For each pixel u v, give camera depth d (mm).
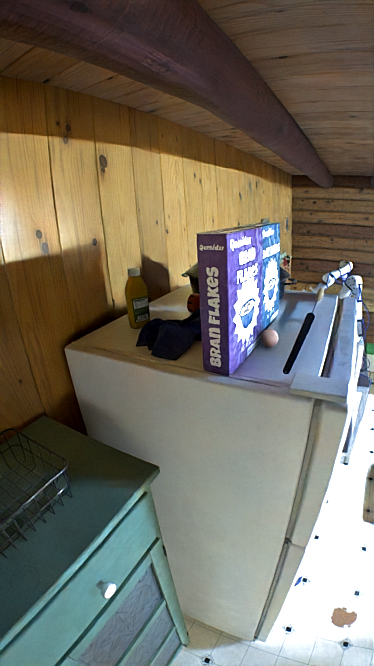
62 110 710
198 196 1473
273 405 568
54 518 503
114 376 755
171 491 843
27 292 747
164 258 1295
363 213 3168
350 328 827
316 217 3439
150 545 676
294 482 615
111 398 797
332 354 712
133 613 641
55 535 468
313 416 550
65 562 419
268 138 951
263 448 619
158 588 755
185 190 1358
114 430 851
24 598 349
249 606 968
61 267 835
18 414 762
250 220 2209
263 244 723
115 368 741
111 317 1059
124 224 1041
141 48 332
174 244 1347
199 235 545
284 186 3085
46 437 725
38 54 478
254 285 669
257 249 655
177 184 1292
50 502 538
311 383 558
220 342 607
